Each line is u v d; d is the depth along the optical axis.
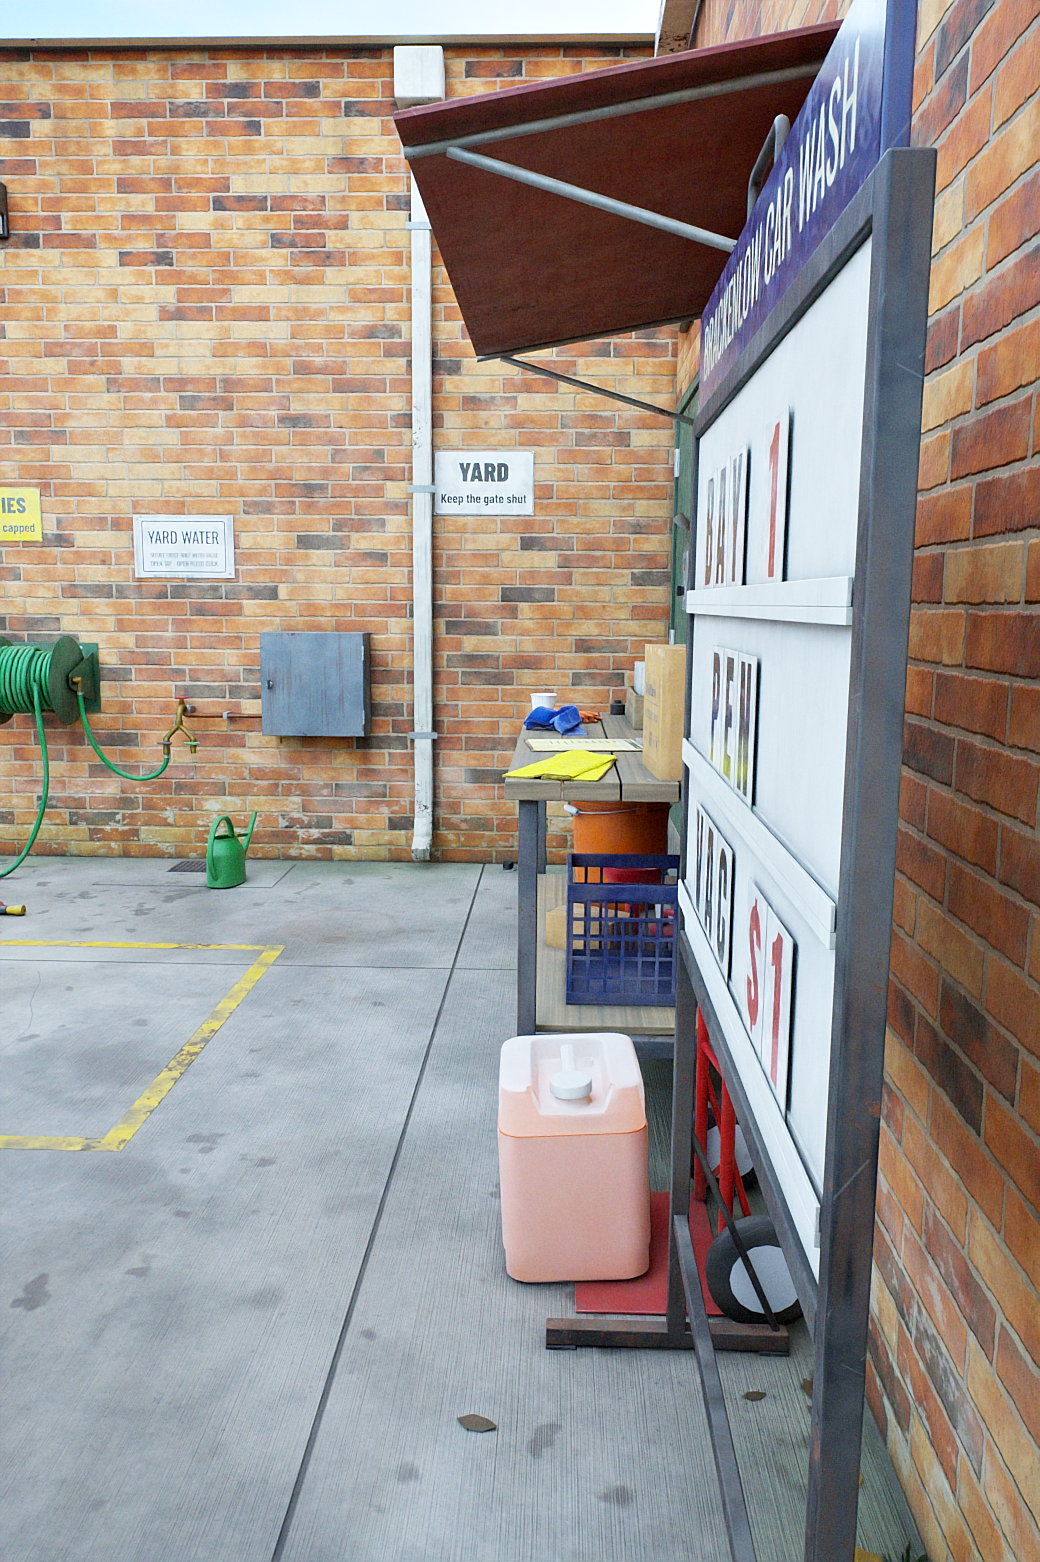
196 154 4.923
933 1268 1.459
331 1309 1.975
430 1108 2.761
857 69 0.757
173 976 3.712
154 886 4.873
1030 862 1.175
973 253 1.364
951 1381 1.387
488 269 2.884
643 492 5.068
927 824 1.506
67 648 5.029
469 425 5.051
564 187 2.019
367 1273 2.082
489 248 2.720
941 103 1.489
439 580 5.158
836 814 0.806
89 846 5.404
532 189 2.386
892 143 0.697
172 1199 2.333
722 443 1.414
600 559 5.118
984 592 1.314
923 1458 1.488
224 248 4.977
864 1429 1.698
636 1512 1.540
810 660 0.897
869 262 0.738
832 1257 0.776
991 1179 1.269
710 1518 1.530
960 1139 1.368
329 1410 1.729
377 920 4.383
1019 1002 1.199
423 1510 1.540
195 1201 2.326
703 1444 1.665
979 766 1.322
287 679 5.049
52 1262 2.108
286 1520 1.521
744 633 1.223
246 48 4.872
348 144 4.894
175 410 5.088
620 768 2.505
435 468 5.081
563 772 2.357
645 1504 1.553
